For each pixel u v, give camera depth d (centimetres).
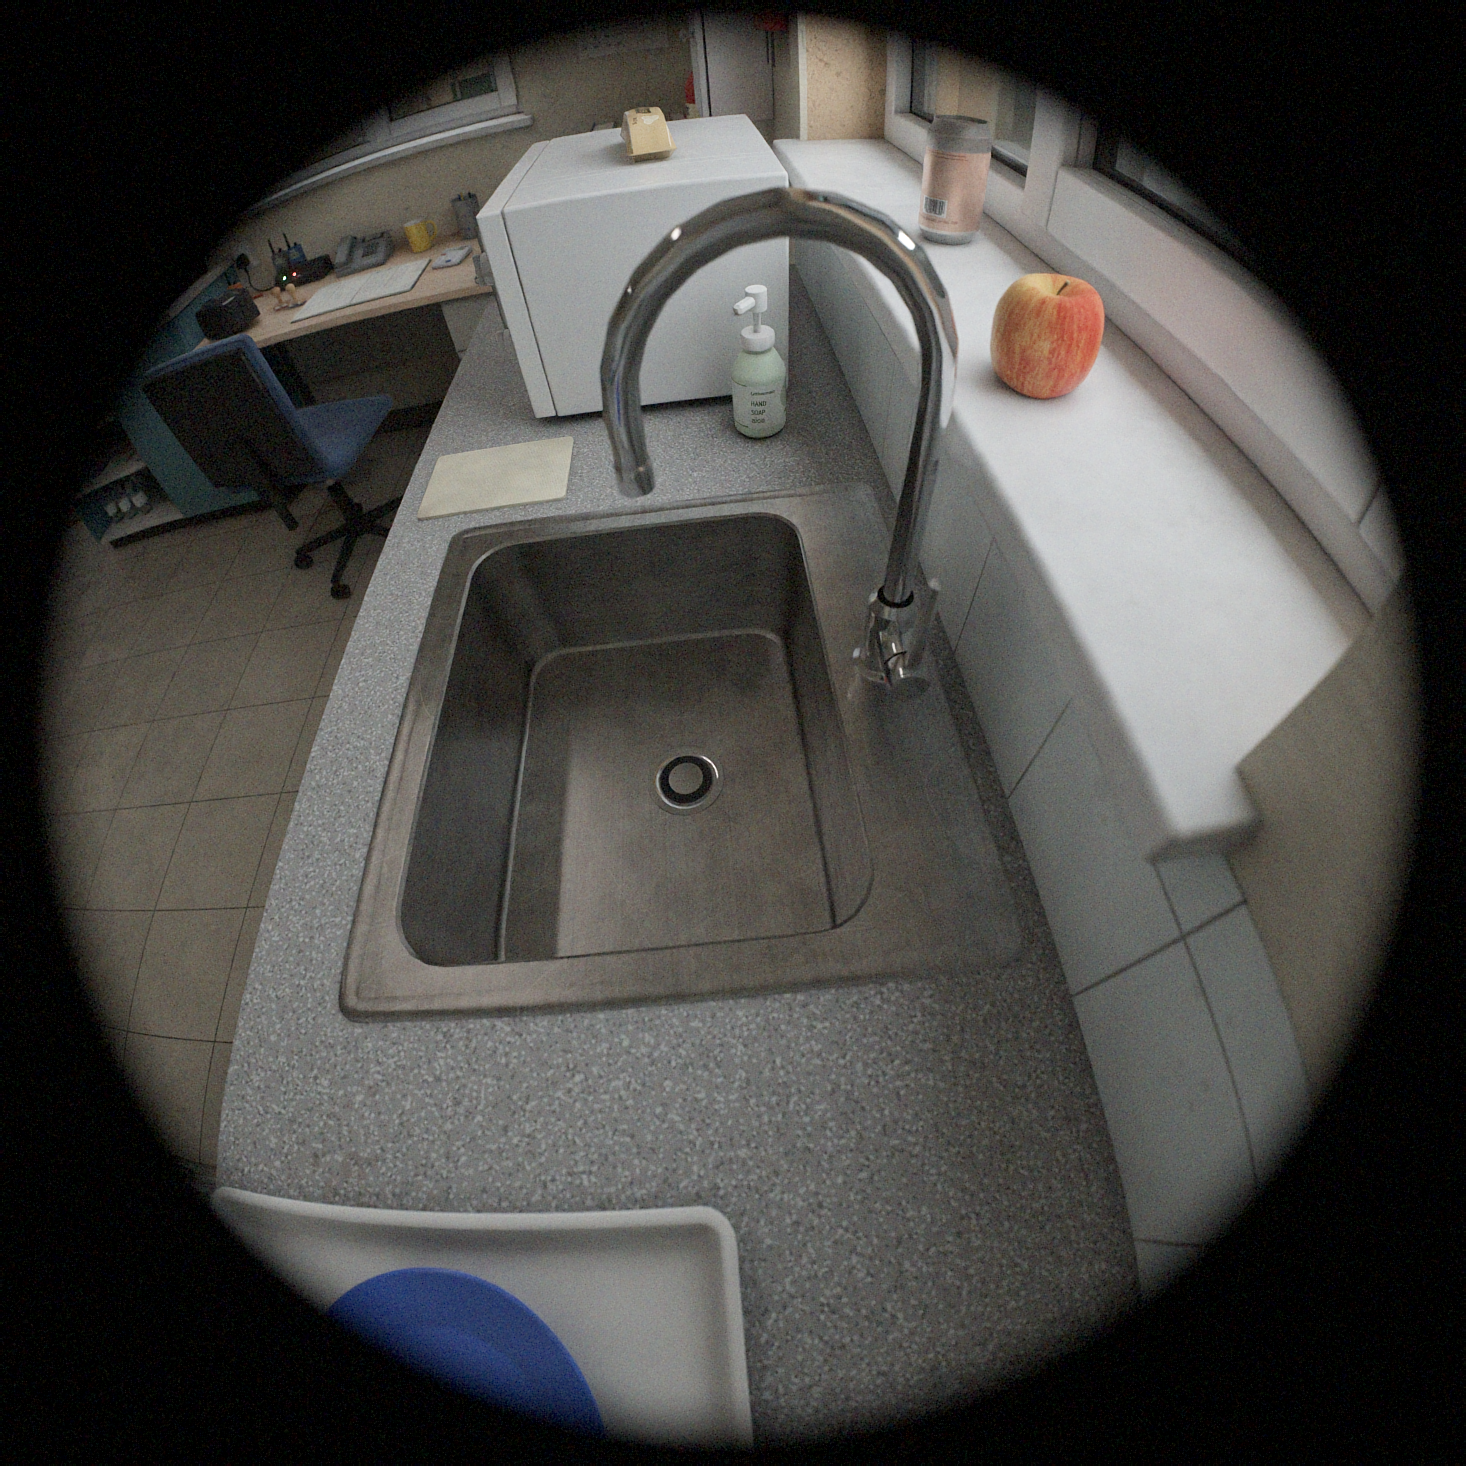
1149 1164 30.2
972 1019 39.2
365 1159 36.3
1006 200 58.7
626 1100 38.0
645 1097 38.0
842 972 41.2
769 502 69.7
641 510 70.3
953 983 40.6
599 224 63.0
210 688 186.1
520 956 60.3
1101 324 35.7
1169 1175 28.2
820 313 95.8
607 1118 37.4
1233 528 31.9
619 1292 31.8
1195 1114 26.5
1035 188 49.5
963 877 44.3
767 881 63.0
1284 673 26.2
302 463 160.5
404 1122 37.6
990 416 38.9
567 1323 30.8
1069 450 36.5
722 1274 30.3
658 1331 30.5
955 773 49.0
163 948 137.4
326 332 220.8
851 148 86.2
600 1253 32.9
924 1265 31.8
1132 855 31.8
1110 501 33.6
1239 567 30.2
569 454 77.9
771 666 78.6
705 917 61.4
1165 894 29.1
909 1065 38.0
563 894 63.7
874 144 87.9
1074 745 37.0
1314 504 30.6
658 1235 32.6
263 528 234.0
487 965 43.1
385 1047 40.3
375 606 65.3
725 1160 35.7
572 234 63.6
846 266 60.4
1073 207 44.7
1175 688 26.2
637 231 64.0
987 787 48.4
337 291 179.6
